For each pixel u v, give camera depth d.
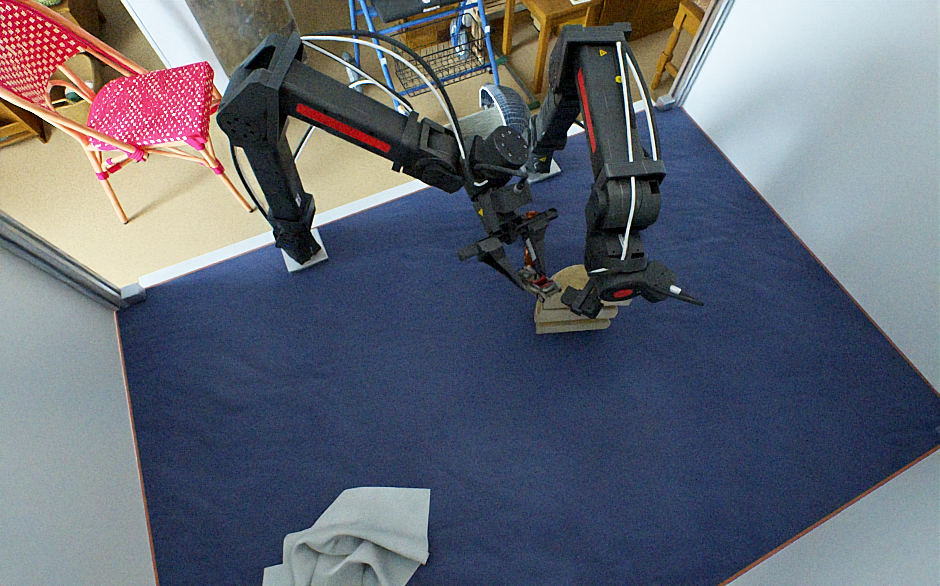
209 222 2.042
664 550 0.728
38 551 0.533
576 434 0.801
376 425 0.800
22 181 2.115
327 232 0.967
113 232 2.009
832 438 0.808
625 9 2.390
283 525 0.731
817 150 0.880
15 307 0.648
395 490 0.755
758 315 0.907
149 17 1.978
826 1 0.769
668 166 1.065
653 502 0.757
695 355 0.869
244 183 0.791
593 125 0.565
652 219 0.539
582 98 0.602
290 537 0.707
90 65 2.285
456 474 0.769
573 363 0.856
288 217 0.791
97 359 0.774
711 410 0.825
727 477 0.777
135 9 1.978
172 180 2.137
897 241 0.812
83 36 1.674
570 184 1.036
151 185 2.122
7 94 1.393
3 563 0.489
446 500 0.751
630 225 0.548
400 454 0.780
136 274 1.924
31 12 1.556
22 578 0.502
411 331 0.876
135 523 0.703
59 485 0.598
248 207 2.037
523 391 0.832
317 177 2.163
